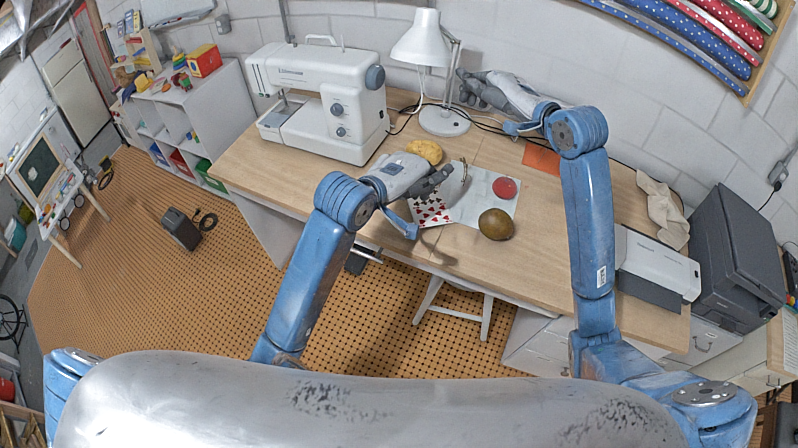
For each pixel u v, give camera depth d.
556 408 0.089
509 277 0.732
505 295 0.787
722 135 0.649
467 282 0.815
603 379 0.336
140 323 1.347
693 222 0.805
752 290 0.493
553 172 0.915
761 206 0.671
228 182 0.922
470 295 1.489
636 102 0.793
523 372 1.278
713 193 0.694
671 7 0.448
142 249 1.618
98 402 0.063
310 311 0.546
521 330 1.161
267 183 0.898
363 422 0.085
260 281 1.525
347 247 0.550
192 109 1.233
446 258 0.762
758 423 0.755
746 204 0.617
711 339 0.698
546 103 0.488
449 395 0.105
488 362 1.312
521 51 0.872
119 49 1.608
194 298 1.457
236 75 1.405
